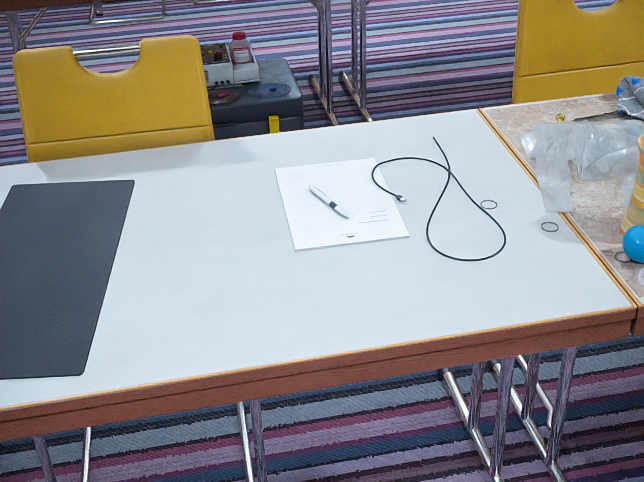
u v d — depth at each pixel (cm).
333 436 220.7
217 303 146.7
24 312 145.6
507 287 148.0
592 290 146.6
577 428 220.5
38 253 159.6
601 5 466.5
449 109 370.1
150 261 157.3
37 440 176.4
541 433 219.5
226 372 132.9
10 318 144.4
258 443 187.3
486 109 203.3
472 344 140.0
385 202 170.3
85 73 187.0
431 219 165.8
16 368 134.3
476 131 194.5
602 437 217.8
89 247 160.7
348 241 159.7
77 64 186.4
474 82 391.6
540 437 214.1
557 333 142.9
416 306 144.5
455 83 391.3
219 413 228.5
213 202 173.2
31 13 482.6
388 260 155.4
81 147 193.0
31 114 188.4
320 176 179.3
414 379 236.8
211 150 190.9
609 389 231.5
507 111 201.9
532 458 213.0
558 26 208.9
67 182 180.4
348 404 229.8
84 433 221.5
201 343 138.5
